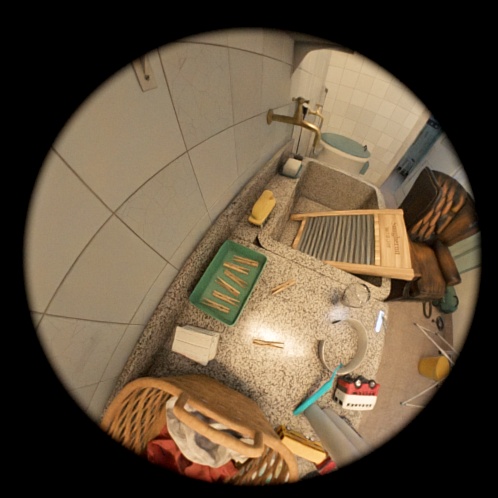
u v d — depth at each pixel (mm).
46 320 75
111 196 120
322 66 541
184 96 127
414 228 855
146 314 248
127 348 213
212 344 263
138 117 100
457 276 626
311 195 847
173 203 219
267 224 456
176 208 230
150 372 259
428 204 558
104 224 125
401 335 972
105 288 148
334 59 603
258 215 397
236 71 160
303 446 159
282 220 575
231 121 234
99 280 137
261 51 162
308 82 480
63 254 87
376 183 1385
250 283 366
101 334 151
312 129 329
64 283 93
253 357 289
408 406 635
